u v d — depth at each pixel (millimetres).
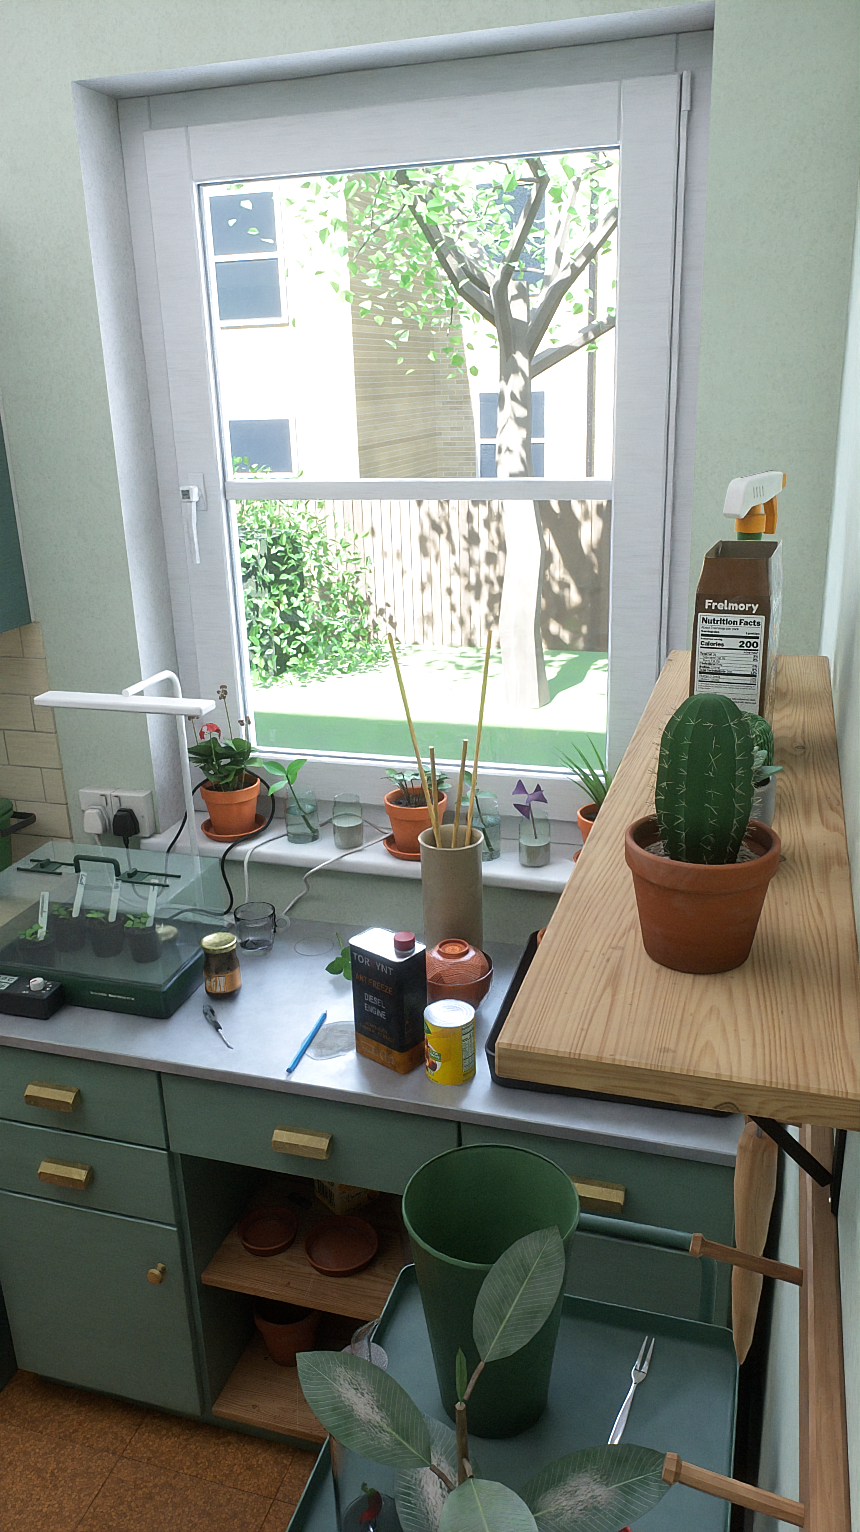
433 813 1896
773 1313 1582
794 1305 1083
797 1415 926
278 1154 1746
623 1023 612
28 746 2228
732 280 1598
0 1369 2168
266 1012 1858
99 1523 1919
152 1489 1975
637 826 682
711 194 1571
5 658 2175
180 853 2178
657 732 1101
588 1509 787
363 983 1678
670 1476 559
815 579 1696
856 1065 569
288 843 2150
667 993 640
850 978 649
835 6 1459
